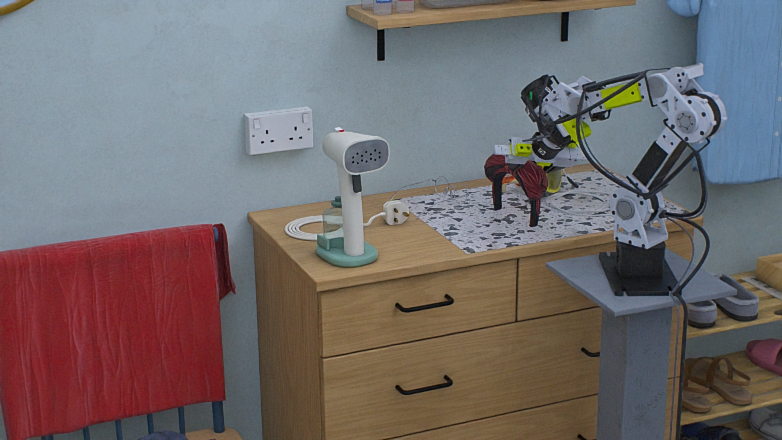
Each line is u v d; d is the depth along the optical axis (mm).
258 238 2975
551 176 3063
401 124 3085
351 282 2632
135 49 2788
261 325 3053
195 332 2931
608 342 2698
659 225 2888
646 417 2707
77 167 2817
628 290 2554
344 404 2728
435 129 3124
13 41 2687
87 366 2855
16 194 2784
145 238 2844
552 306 2857
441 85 3094
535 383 2903
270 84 2929
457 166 3178
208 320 2932
